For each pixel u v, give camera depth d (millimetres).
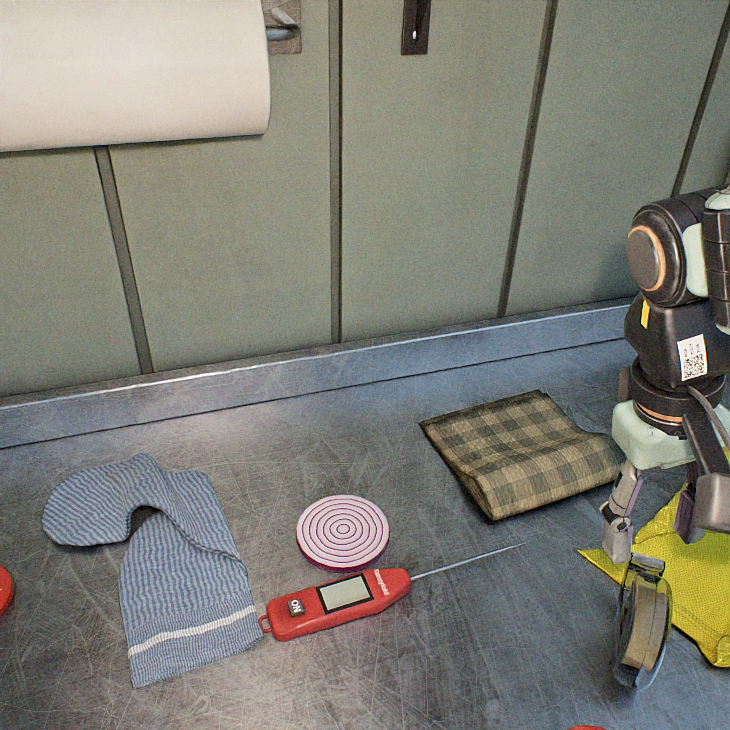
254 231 644
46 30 402
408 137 637
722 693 488
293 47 557
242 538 587
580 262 792
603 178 733
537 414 719
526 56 628
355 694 480
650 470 668
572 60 644
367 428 706
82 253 605
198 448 675
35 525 593
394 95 610
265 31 438
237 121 468
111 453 666
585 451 644
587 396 759
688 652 513
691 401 340
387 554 578
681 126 726
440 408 735
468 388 764
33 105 416
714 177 781
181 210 610
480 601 544
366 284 717
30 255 592
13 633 510
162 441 682
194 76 433
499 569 569
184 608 526
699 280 285
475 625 526
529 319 790
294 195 635
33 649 501
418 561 573
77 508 603
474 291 768
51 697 473
